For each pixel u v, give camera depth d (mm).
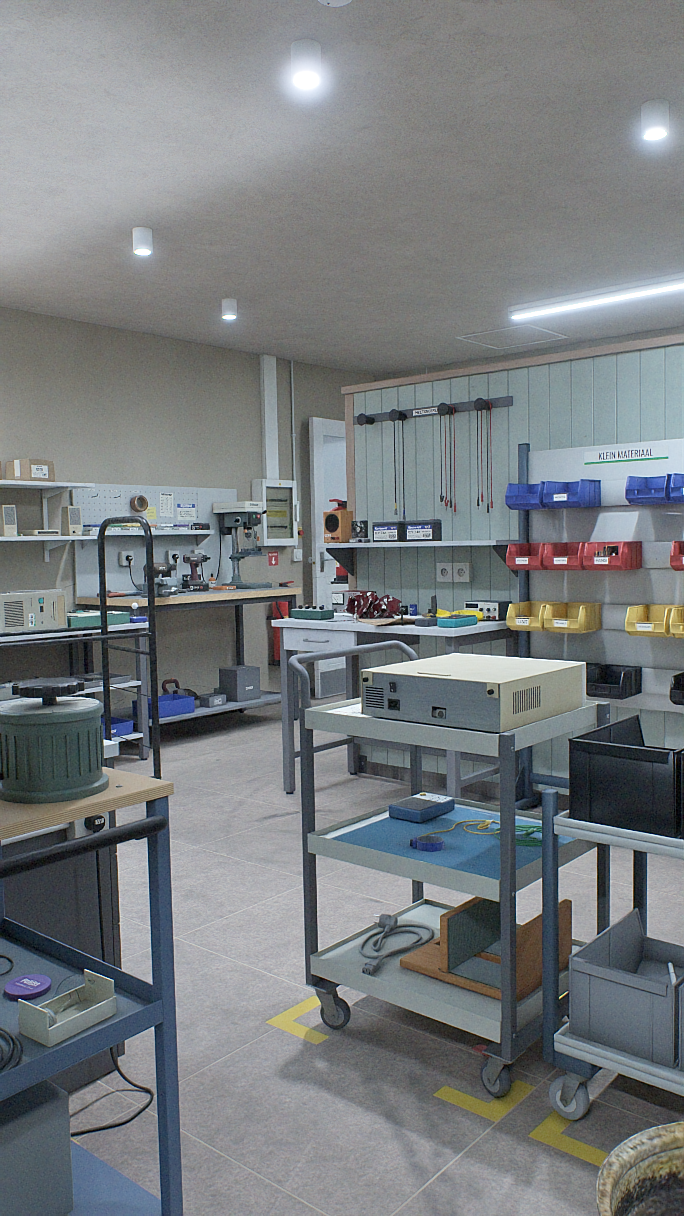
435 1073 2061
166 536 6078
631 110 2958
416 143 3179
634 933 2095
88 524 5521
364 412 4624
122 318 5539
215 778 4724
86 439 5634
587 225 4051
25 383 5322
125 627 5004
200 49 2542
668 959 2100
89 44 2502
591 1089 1986
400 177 3476
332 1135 1850
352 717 2109
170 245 4210
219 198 3650
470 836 2211
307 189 3576
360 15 2393
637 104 2917
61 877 1978
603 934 1975
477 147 3221
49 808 1270
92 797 1322
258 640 6755
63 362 5501
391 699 2090
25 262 4409
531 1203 1646
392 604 4358
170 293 5014
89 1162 1571
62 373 5499
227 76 2694
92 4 2316
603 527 3763
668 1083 1711
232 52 2562
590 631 3721
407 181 3516
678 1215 1505
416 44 2540
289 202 3710
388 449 4544
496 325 5923
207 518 6334
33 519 5385
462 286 4995
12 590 5299
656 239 4258
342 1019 2245
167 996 1407
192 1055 2154
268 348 6483
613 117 3006
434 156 3291
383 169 3398
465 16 2406
